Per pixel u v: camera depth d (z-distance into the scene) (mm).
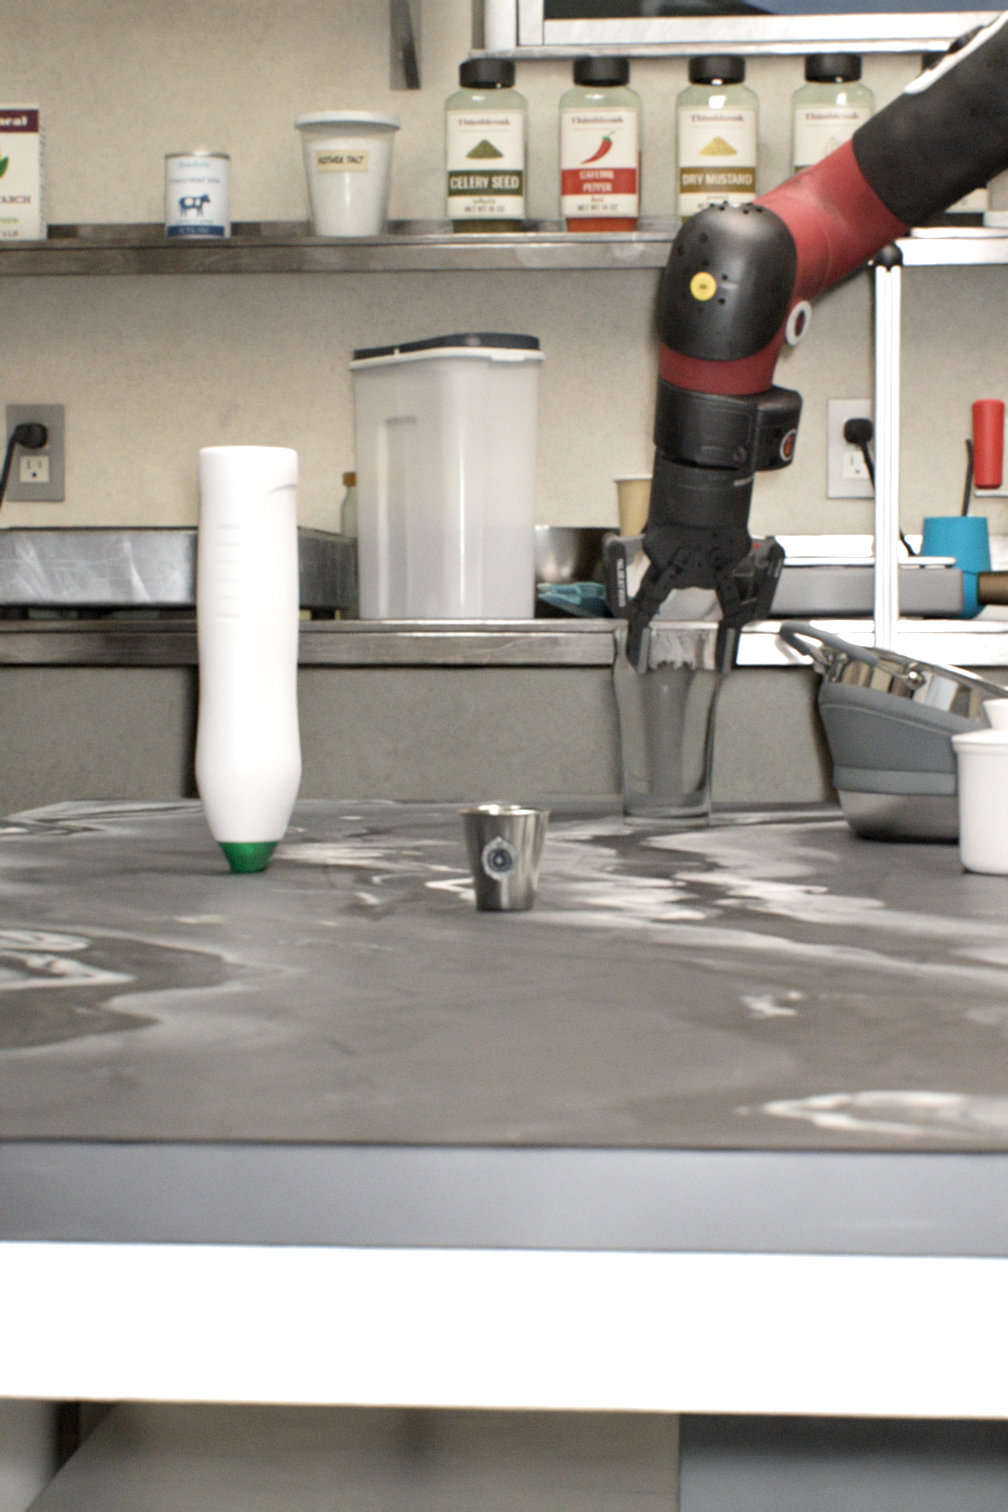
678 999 1318
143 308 3859
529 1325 960
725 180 3647
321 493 3845
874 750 2278
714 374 2323
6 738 3898
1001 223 3744
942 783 2247
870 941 1564
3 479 3753
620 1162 946
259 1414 2732
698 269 2301
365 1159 952
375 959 1478
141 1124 985
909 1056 1143
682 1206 945
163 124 3848
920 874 1992
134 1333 970
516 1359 961
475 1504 2451
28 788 3897
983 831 1985
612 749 3821
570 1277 958
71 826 2475
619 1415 2729
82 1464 2568
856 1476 2140
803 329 2375
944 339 3761
